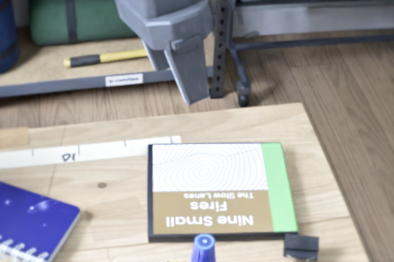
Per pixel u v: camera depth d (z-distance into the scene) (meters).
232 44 1.950
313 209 0.664
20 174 0.687
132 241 0.629
